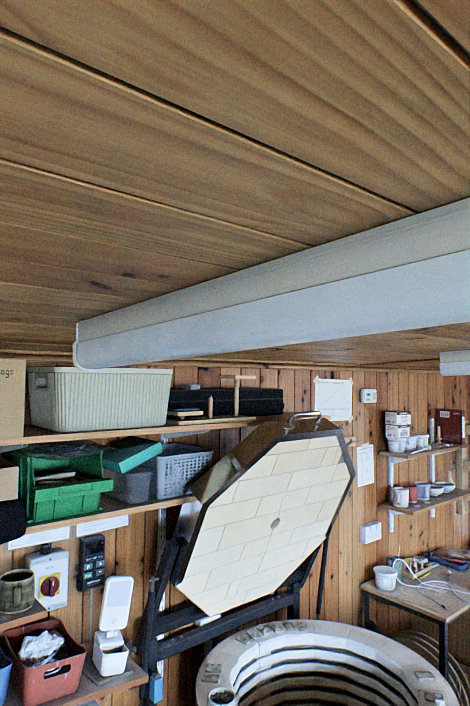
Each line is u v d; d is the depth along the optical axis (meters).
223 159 0.308
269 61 0.218
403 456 2.581
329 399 2.451
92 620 1.614
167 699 1.795
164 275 0.599
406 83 0.236
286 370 2.255
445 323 0.412
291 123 0.269
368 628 2.384
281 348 1.595
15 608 1.253
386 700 1.715
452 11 0.192
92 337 0.888
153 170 0.321
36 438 1.223
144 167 0.316
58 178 0.329
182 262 0.543
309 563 2.117
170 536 1.823
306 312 0.489
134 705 1.704
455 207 0.382
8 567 1.450
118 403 1.387
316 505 1.872
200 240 0.466
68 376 1.289
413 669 1.635
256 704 1.760
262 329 0.539
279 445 1.561
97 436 1.328
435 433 3.144
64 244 0.470
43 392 1.358
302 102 0.249
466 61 0.223
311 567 2.327
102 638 1.450
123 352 0.785
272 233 0.451
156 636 1.759
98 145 0.287
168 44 0.206
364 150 0.300
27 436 1.213
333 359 2.160
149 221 0.413
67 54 0.211
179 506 1.850
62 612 1.550
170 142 0.286
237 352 1.704
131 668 1.453
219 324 0.596
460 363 1.810
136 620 1.718
